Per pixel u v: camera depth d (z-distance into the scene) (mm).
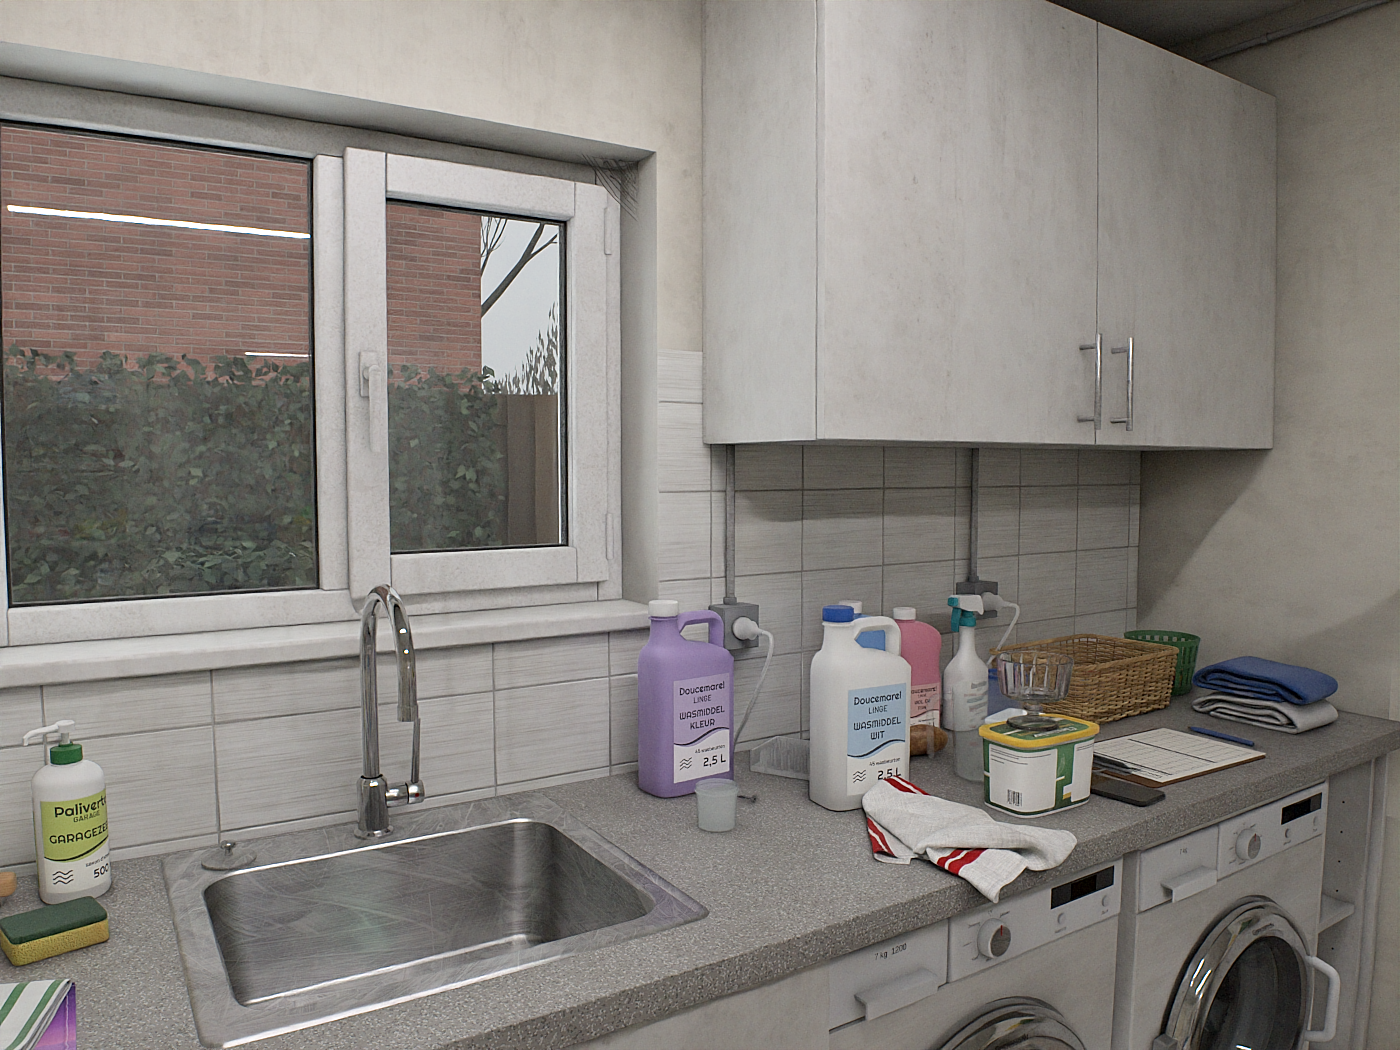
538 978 985
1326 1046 2026
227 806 1352
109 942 1039
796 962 1079
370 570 1544
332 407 1522
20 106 1277
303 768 1405
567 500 1758
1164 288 1893
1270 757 1713
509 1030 900
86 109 1320
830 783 1471
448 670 1514
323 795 1422
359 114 1464
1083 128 1742
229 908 1222
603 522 1758
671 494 1710
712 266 1689
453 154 1601
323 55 1367
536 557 1693
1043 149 1686
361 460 1528
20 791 1217
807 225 1470
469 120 1500
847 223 1461
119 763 1277
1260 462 2169
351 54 1387
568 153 1668
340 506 1536
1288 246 2095
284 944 1259
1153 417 1892
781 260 1527
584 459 1732
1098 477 2335
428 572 1594
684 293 1703
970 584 2057
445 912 1374
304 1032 880
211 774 1340
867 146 1475
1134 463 2410
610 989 965
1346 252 1994
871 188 1483
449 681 1516
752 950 1046
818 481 1881
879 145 1487
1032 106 1667
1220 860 1629
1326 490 2050
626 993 965
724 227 1654
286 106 1423
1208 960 1583
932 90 1541
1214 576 2271
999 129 1626
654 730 1533
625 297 1769
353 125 1512
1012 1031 1330
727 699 1586
